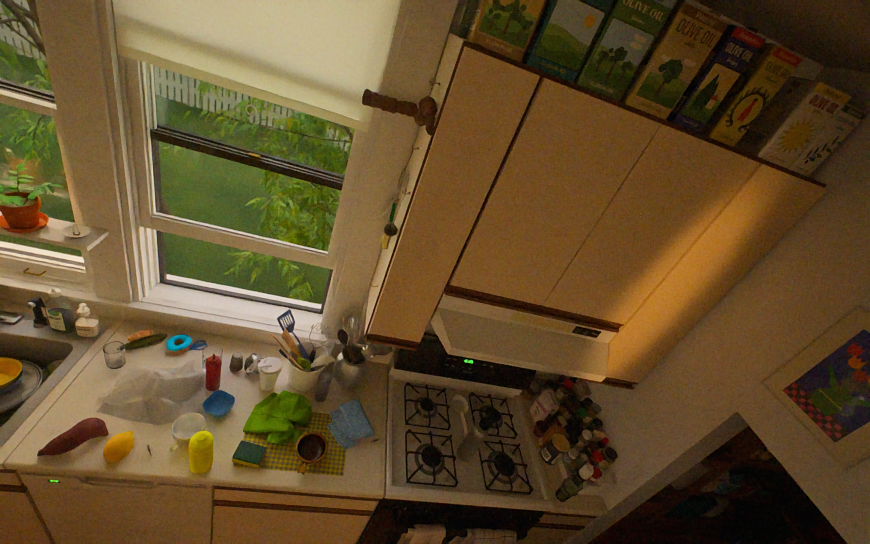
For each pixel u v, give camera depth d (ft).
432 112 3.337
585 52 3.184
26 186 4.316
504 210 3.824
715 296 4.732
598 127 3.403
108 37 3.659
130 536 5.158
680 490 8.285
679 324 4.984
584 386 6.585
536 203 3.804
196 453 4.108
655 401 5.342
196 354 5.527
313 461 4.704
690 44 3.195
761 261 4.433
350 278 5.444
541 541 6.264
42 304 5.049
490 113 3.268
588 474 5.478
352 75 4.045
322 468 4.822
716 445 4.745
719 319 4.746
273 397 5.373
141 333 5.249
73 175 4.393
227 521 5.071
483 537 5.231
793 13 3.120
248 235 5.222
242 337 5.958
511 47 3.137
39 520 4.713
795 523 8.295
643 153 3.576
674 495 8.592
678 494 8.511
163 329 5.680
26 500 4.414
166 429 4.600
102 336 5.282
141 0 3.559
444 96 3.240
